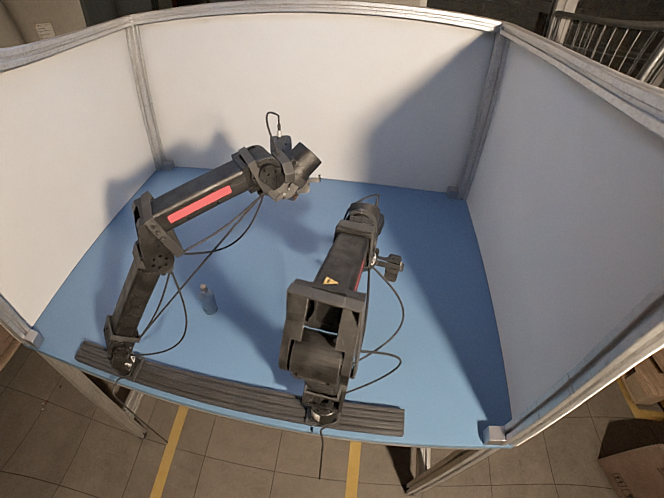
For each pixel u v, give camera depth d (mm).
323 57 1080
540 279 682
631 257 402
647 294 330
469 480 1271
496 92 1014
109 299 918
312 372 384
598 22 1013
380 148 1276
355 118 1213
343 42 1036
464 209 1273
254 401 707
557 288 606
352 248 511
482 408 707
